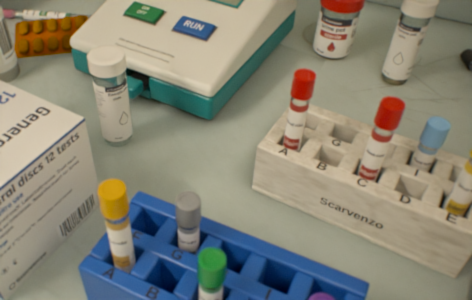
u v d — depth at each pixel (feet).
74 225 1.227
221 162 1.415
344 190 1.152
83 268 0.975
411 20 1.991
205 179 1.367
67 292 1.118
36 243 1.117
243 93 1.650
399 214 1.105
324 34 1.725
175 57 1.517
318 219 1.263
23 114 1.104
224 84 1.510
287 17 1.805
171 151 1.449
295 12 1.851
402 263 1.166
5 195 0.968
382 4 2.081
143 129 1.521
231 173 1.383
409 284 1.126
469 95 1.632
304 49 1.842
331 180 1.156
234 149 1.453
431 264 1.146
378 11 2.047
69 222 1.202
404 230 1.125
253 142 1.475
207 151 1.448
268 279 1.041
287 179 1.236
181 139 1.487
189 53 1.519
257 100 1.622
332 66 1.760
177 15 1.630
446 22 1.978
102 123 1.405
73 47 1.649
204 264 0.837
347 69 1.746
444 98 1.621
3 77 1.682
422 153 1.145
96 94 1.337
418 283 1.127
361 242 1.210
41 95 1.651
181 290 0.939
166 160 1.422
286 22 1.797
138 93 1.542
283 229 1.241
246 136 1.494
